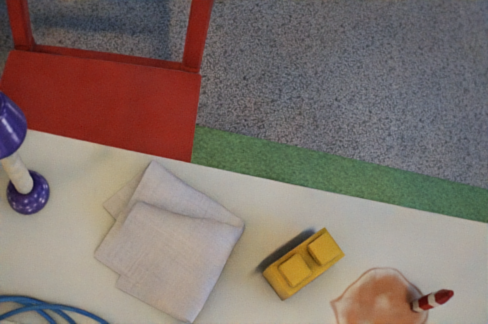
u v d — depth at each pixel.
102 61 0.799
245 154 1.094
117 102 0.779
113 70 0.797
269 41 1.210
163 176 0.497
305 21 1.249
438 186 1.146
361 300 0.506
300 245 0.484
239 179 0.531
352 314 0.499
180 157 0.764
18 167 0.421
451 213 1.125
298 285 0.470
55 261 0.471
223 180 0.527
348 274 0.514
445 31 1.322
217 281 0.491
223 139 1.100
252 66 1.178
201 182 0.523
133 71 0.802
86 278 0.471
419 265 0.529
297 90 1.175
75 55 0.814
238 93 1.148
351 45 1.246
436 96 1.238
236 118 1.126
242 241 0.509
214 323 0.476
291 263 0.468
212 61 1.166
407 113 1.204
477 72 1.292
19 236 0.473
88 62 0.795
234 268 0.498
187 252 0.477
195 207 0.497
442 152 1.183
